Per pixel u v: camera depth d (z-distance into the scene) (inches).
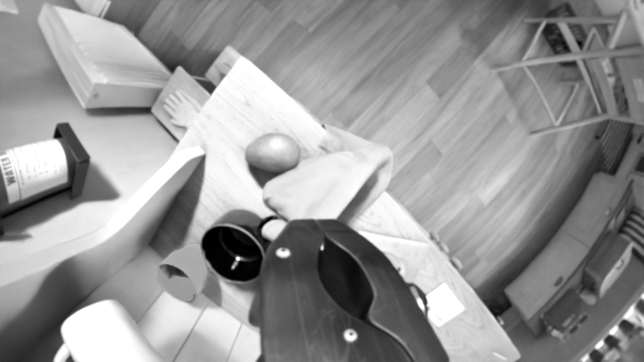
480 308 15.98
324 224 5.29
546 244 48.74
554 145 40.68
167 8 41.03
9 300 2.65
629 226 22.82
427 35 38.95
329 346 2.41
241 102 13.08
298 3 39.68
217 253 14.77
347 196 8.02
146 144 27.81
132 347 4.99
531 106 39.32
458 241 50.96
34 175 8.68
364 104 44.60
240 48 43.34
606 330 18.43
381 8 38.42
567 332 29.98
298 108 12.93
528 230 48.19
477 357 18.34
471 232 49.98
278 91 12.73
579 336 25.37
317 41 41.83
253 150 11.95
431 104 43.05
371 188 13.56
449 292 15.49
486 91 40.48
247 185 14.49
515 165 44.04
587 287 31.90
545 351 32.79
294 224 5.17
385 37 40.23
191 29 42.55
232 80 12.74
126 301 11.86
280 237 4.52
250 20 41.42
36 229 9.30
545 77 36.19
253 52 43.43
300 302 2.99
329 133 13.30
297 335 2.52
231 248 15.66
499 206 47.36
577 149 39.26
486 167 45.21
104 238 8.60
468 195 47.51
